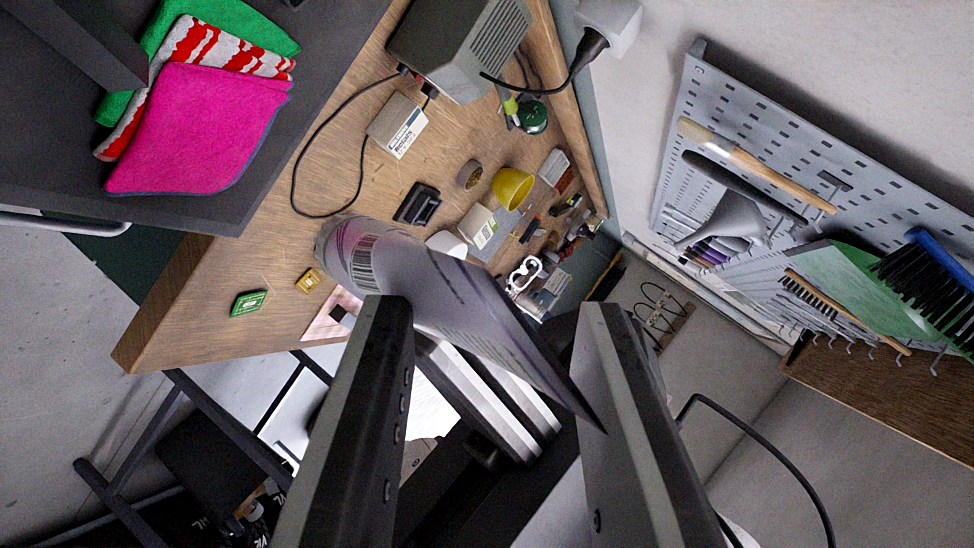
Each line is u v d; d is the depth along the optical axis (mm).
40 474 1973
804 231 912
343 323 957
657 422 78
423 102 810
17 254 1403
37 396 1742
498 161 1220
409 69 670
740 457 3783
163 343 658
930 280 630
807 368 1735
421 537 192
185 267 631
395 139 729
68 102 353
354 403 78
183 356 706
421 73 648
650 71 793
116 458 2297
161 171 428
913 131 515
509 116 1091
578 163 1804
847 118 569
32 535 2145
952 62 406
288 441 3855
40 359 1664
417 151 886
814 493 274
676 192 1264
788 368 1894
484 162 1155
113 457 2275
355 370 85
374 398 79
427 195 954
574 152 1662
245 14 408
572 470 179
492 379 170
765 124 642
